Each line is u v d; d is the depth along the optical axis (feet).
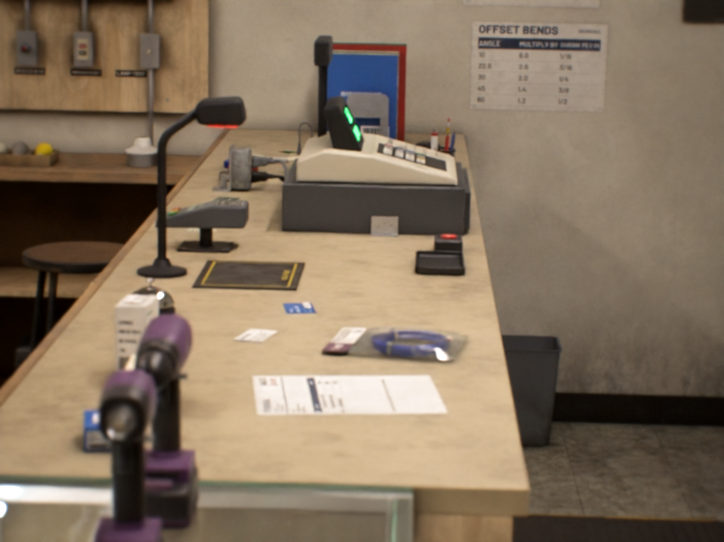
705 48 18.973
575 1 18.909
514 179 19.309
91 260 16.361
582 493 17.424
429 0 18.964
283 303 11.020
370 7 18.998
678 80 19.048
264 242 12.964
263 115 19.257
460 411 8.776
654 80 19.056
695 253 19.406
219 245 12.732
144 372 6.415
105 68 19.080
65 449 8.053
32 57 18.910
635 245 19.409
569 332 19.620
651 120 19.139
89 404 8.768
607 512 16.897
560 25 18.965
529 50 19.029
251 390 9.074
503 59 19.056
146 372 6.688
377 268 12.133
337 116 13.403
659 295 19.508
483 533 7.693
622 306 19.545
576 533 16.179
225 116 11.482
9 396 8.915
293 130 19.224
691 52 18.986
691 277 19.459
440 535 7.701
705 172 19.230
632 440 19.179
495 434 8.410
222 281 11.561
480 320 10.689
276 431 8.387
